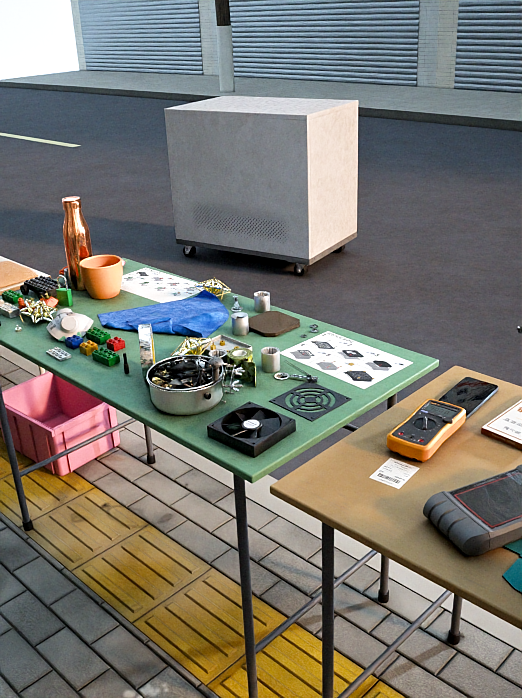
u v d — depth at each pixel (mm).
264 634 1933
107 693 1777
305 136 3956
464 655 1842
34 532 2348
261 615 1989
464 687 1751
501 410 1464
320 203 4219
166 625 1972
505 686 1745
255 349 1766
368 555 1882
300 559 2184
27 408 2880
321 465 1320
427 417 1381
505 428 1377
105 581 2130
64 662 1867
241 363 1615
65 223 2103
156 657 1875
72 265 2144
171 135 4433
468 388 1529
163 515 2398
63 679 1826
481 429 1388
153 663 1857
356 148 4470
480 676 1776
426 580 2078
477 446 1353
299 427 1439
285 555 2202
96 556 2238
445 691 1743
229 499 2460
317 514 1204
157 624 1974
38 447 2645
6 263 2958
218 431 1394
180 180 4528
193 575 2145
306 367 1669
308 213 4131
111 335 1875
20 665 1863
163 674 1823
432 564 1079
